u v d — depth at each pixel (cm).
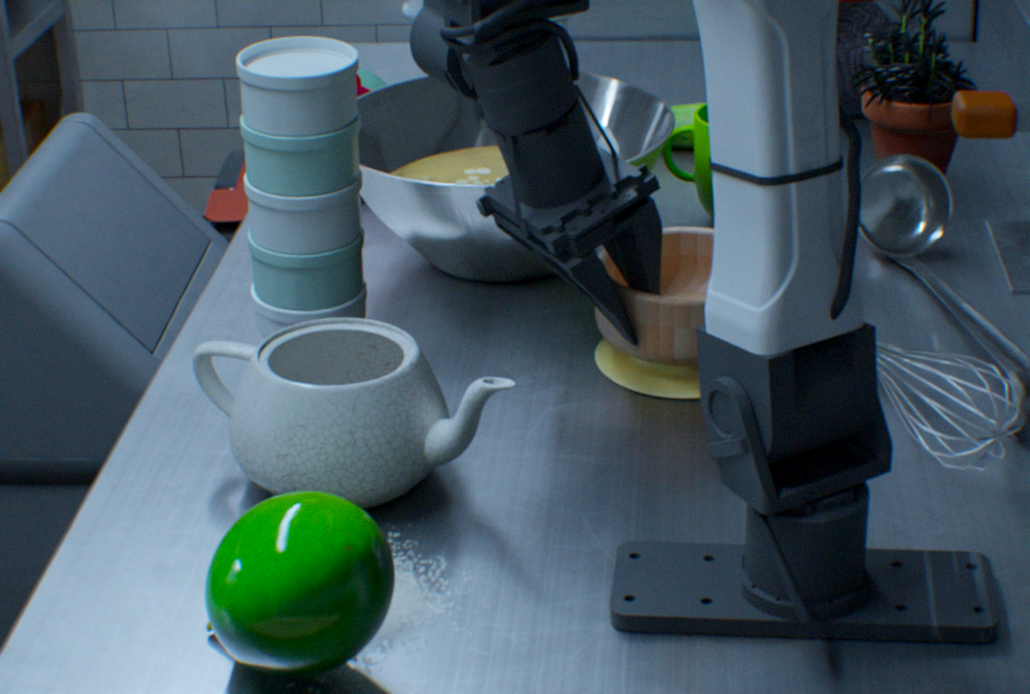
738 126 84.3
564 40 105.7
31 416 163.7
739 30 81.8
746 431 87.2
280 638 83.5
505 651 91.0
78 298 160.8
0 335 160.1
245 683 89.3
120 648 92.2
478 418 101.6
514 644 91.6
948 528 99.6
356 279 120.0
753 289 85.9
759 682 87.9
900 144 141.5
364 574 84.3
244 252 137.8
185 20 333.9
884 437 90.4
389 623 93.4
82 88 341.9
